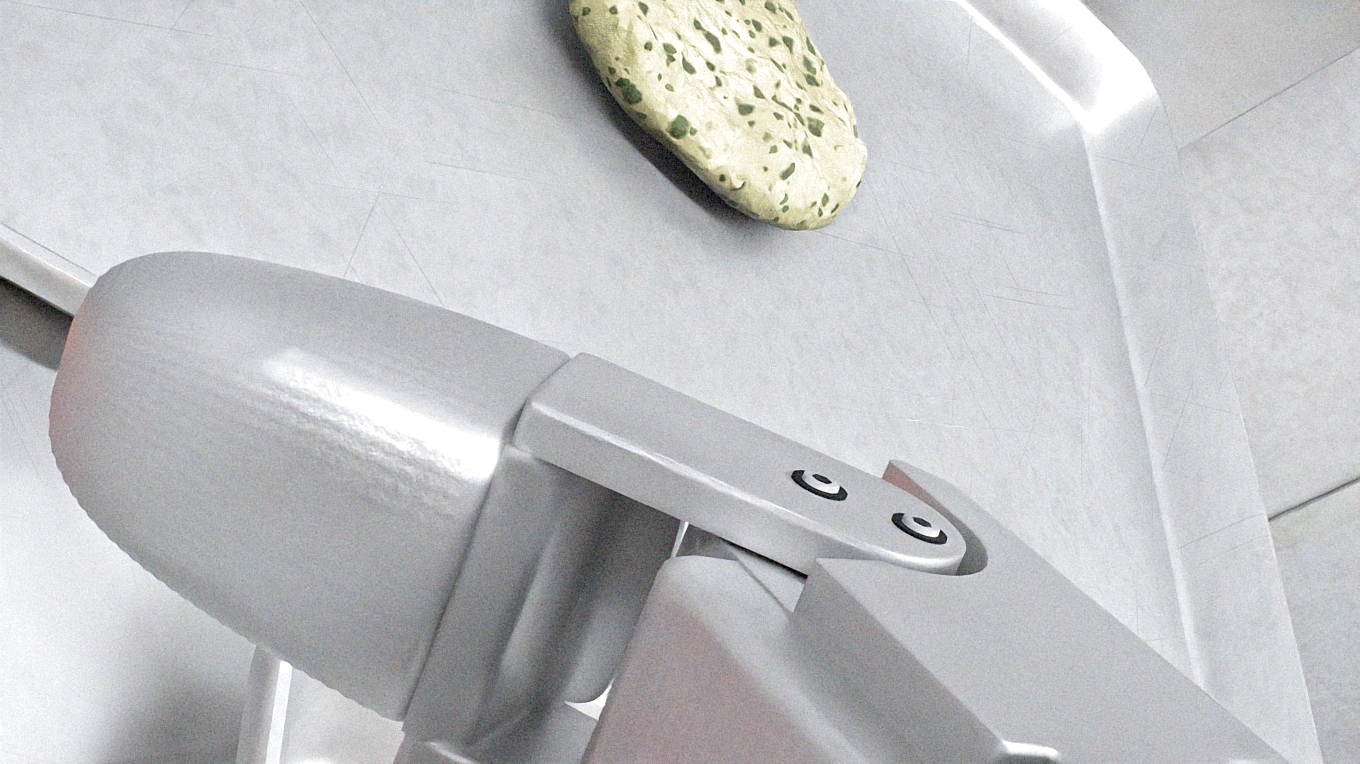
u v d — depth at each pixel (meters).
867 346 0.464
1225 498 0.557
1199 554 0.549
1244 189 0.764
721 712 0.097
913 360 0.479
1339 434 0.897
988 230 0.553
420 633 0.111
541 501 0.110
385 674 0.113
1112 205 0.635
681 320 0.405
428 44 0.380
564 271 0.381
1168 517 0.559
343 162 0.343
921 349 0.485
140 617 0.266
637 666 0.104
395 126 0.360
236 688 0.273
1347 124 0.734
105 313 0.118
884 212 0.505
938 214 0.531
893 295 0.487
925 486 0.122
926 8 0.595
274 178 0.327
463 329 0.120
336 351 0.113
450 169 0.367
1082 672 0.100
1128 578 0.521
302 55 0.348
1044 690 0.095
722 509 0.108
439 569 0.110
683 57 0.421
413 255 0.347
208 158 0.317
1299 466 0.918
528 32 0.410
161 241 0.300
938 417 0.476
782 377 0.427
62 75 0.299
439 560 0.110
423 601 0.111
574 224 0.391
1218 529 0.552
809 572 0.107
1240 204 0.771
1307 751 0.505
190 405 0.114
